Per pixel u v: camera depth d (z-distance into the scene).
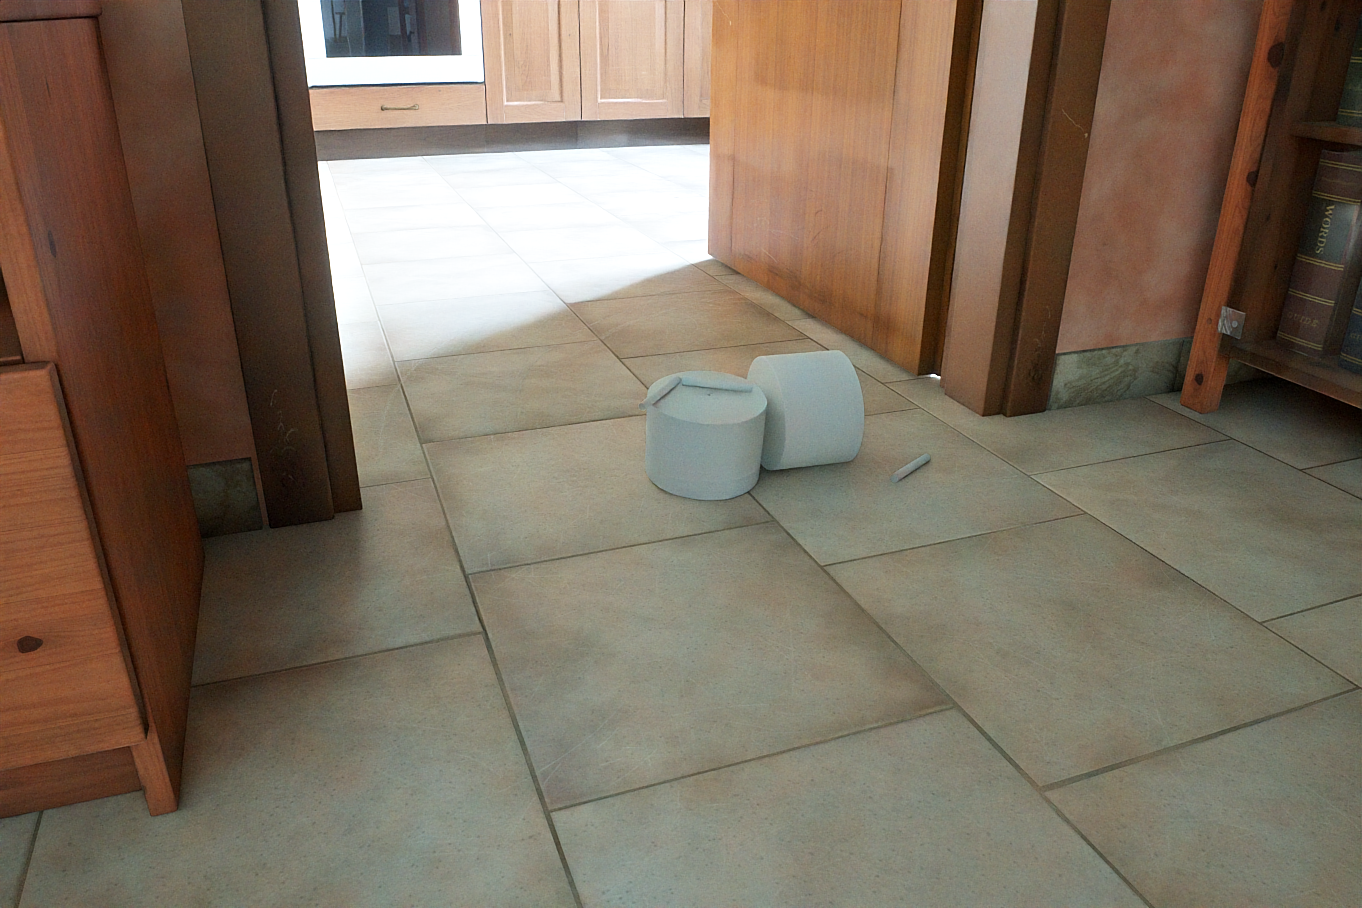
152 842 0.644
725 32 1.913
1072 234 1.253
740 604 0.915
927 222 1.379
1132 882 0.622
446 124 3.503
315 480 1.030
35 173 0.534
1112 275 1.320
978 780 0.707
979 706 0.783
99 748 0.610
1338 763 0.720
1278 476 1.174
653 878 0.625
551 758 0.725
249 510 1.022
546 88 3.576
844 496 1.118
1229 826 0.665
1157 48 1.207
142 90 0.854
